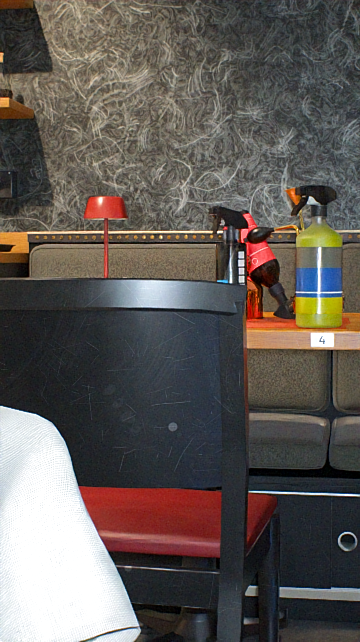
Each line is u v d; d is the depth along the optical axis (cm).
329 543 255.9
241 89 307.2
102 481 153.8
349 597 255.4
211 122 309.0
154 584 158.1
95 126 314.4
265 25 305.2
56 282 148.3
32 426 75.0
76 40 314.1
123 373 150.0
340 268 198.1
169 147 311.3
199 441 152.6
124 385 150.4
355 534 256.4
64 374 151.7
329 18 302.3
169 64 310.1
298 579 257.6
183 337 149.1
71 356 150.8
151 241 304.2
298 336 193.9
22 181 318.7
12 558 73.2
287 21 304.2
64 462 76.8
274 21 304.8
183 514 172.6
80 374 151.0
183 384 150.6
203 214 310.7
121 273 297.7
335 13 302.0
